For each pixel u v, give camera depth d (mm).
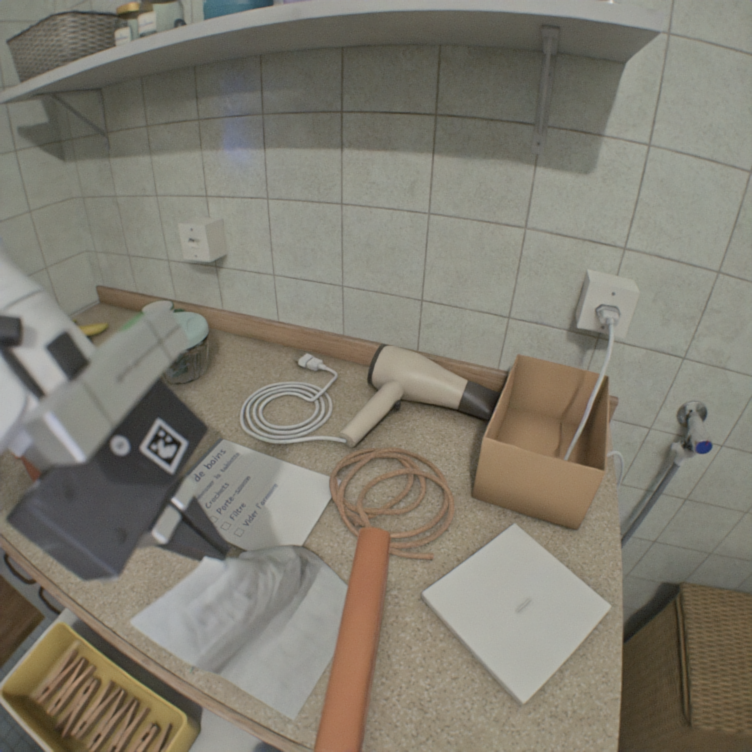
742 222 447
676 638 658
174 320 198
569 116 473
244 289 831
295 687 333
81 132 763
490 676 346
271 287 803
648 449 684
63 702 304
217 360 801
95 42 517
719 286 503
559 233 562
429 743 294
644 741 602
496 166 545
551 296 616
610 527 494
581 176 509
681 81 392
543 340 659
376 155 597
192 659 256
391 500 527
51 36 468
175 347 196
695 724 480
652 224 503
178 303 909
